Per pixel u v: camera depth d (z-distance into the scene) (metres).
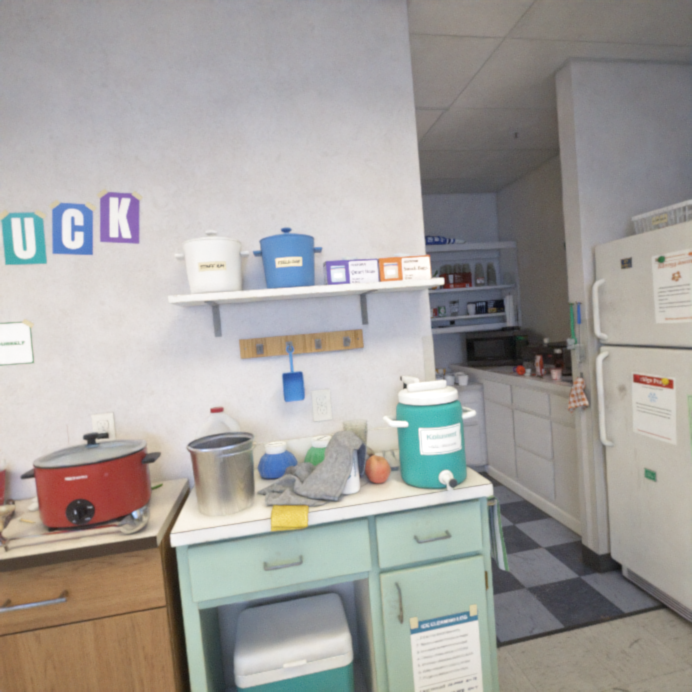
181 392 1.512
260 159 1.536
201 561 1.128
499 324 4.066
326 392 1.599
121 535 1.103
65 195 1.428
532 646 1.777
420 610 1.242
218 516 1.172
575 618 1.915
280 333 1.568
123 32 1.444
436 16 1.725
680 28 1.923
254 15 1.518
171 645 1.134
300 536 1.173
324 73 1.568
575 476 2.600
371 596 1.233
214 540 1.150
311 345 1.573
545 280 3.706
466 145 3.078
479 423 3.699
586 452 2.246
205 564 1.130
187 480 1.499
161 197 1.481
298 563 1.138
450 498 1.224
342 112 1.584
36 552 1.046
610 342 2.056
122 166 1.456
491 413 3.557
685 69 2.224
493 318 4.378
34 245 1.415
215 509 1.172
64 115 1.420
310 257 1.420
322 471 1.220
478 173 3.718
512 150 3.237
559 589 2.123
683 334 1.684
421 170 3.525
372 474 1.295
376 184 1.614
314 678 1.298
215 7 1.494
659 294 1.771
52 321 1.432
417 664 1.244
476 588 1.271
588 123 2.132
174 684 1.130
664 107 2.208
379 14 1.597
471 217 4.310
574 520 2.654
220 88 1.505
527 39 1.914
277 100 1.541
